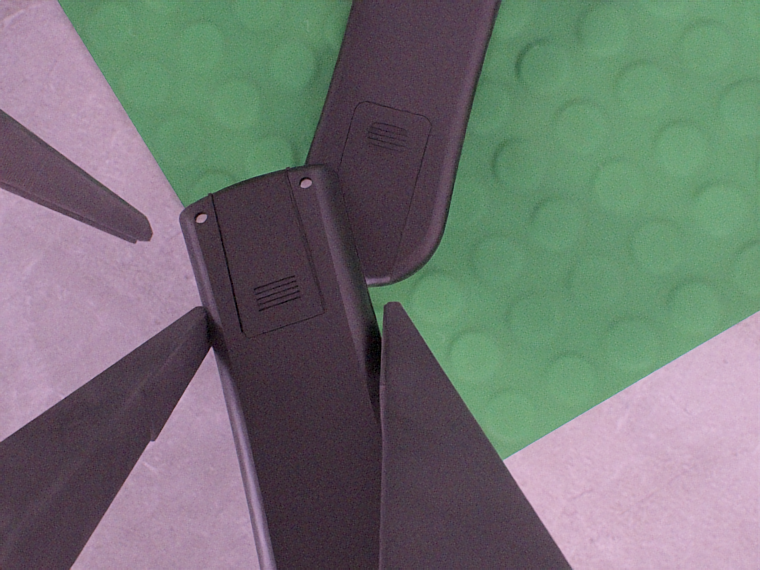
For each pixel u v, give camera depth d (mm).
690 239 228
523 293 232
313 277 169
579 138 231
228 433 245
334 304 165
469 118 234
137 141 247
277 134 239
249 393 158
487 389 233
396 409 117
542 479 236
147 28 242
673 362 233
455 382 234
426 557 80
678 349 229
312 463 148
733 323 227
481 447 104
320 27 238
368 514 142
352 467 147
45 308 250
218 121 240
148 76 242
